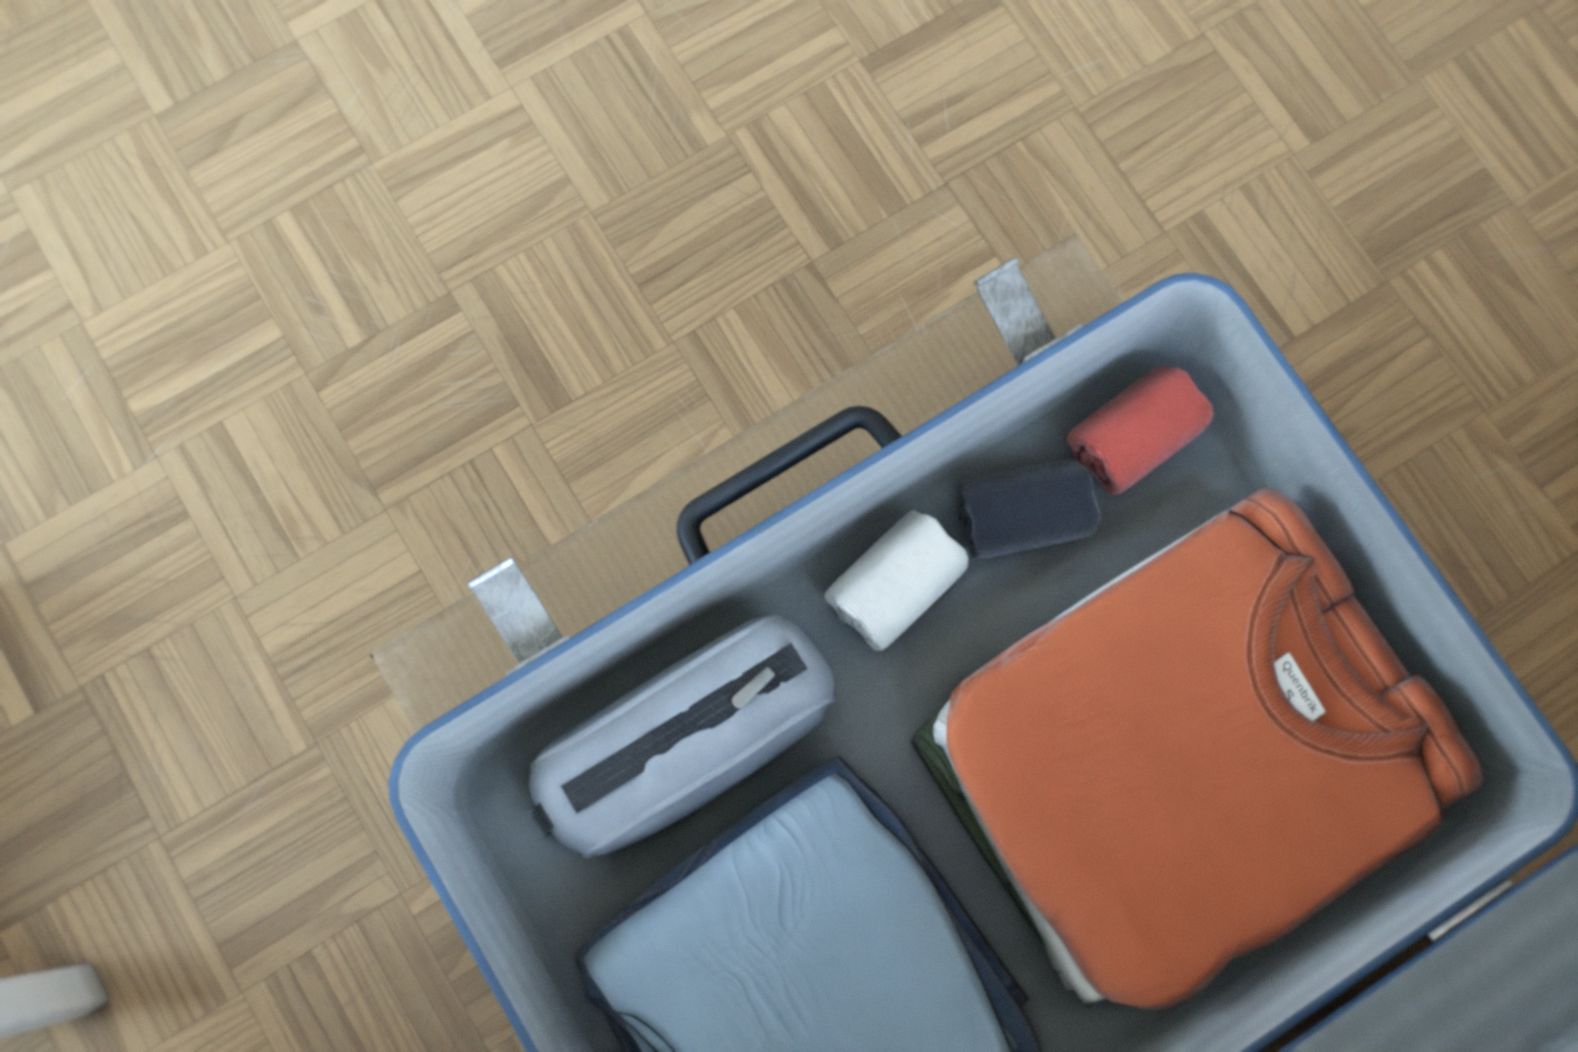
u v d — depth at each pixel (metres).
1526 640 1.340
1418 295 1.408
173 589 1.325
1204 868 0.873
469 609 0.984
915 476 0.979
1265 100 1.448
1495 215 1.427
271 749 1.297
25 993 1.129
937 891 0.864
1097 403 1.011
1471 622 0.868
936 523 0.937
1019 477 0.950
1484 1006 0.819
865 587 0.926
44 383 1.363
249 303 1.383
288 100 1.428
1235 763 0.886
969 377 1.026
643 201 1.413
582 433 1.363
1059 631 0.898
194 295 1.384
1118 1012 0.926
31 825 1.279
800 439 0.918
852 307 1.394
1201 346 0.976
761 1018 0.839
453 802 0.941
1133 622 0.901
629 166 1.420
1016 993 0.923
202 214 1.401
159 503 1.341
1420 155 1.439
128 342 1.373
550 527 1.344
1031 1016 0.925
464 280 1.392
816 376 1.379
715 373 1.378
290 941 1.263
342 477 1.350
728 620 0.974
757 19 1.456
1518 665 1.335
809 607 0.977
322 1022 1.250
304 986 1.255
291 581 1.329
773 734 0.883
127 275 1.387
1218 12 1.467
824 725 0.961
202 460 1.351
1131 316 0.927
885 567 0.929
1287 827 0.879
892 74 1.446
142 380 1.366
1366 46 1.463
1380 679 0.917
